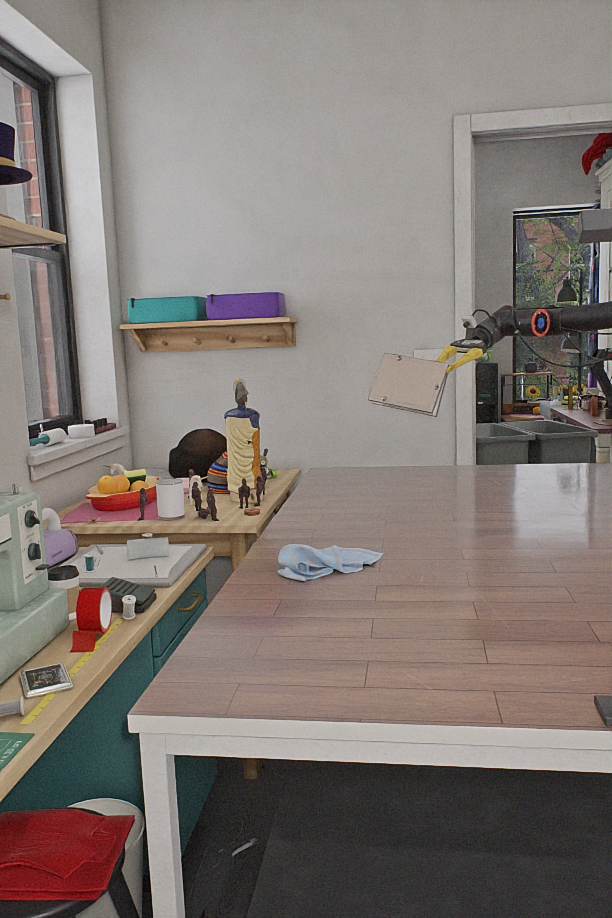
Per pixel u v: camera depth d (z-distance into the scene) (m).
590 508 2.022
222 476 2.603
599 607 1.303
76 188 2.922
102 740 1.782
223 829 2.079
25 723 1.164
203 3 2.876
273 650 1.178
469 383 2.938
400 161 2.864
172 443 3.161
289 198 2.942
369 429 3.036
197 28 2.893
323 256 2.958
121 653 1.443
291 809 1.779
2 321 2.182
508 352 6.548
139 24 2.921
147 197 3.018
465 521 1.937
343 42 2.828
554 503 2.097
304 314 3.002
